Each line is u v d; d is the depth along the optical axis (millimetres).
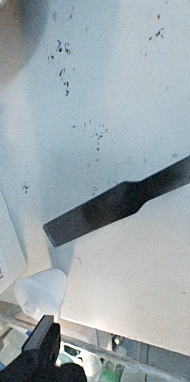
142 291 162
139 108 98
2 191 175
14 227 192
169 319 165
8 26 105
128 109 100
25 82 116
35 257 206
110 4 83
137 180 117
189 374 751
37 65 109
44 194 155
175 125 95
